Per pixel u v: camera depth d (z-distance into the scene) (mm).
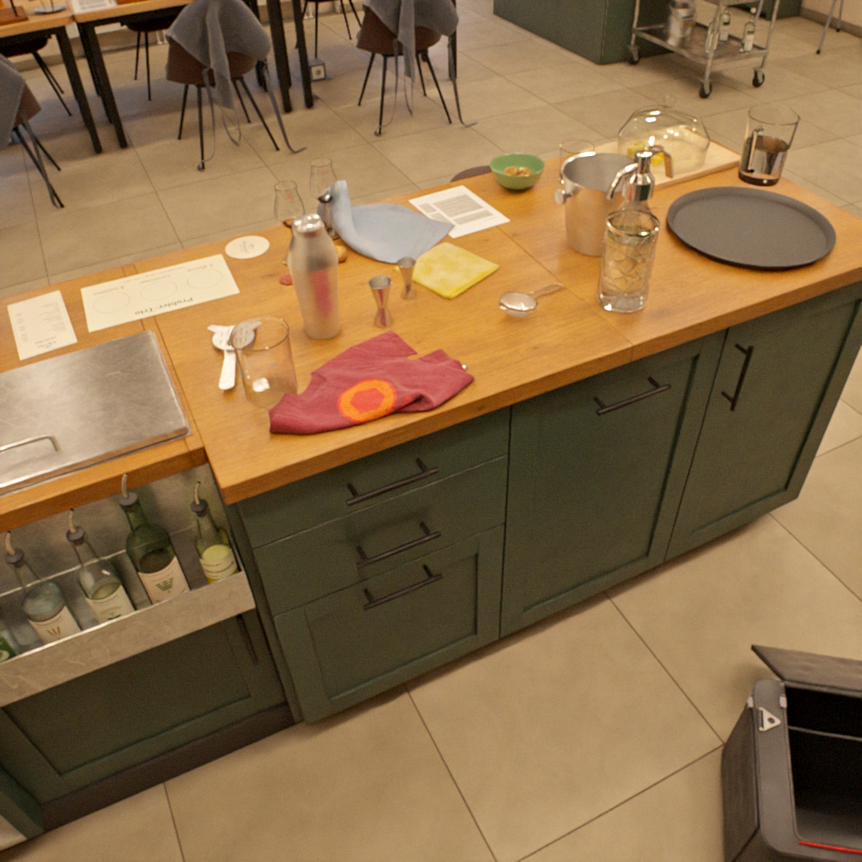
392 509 1414
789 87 4915
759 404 1798
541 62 5318
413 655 1781
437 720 1860
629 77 5070
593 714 1860
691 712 1855
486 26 5981
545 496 1626
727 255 1621
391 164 4142
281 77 4575
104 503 1238
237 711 1731
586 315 1477
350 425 1258
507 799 1717
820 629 2011
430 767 1775
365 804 1716
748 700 1563
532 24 5790
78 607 1345
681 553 2074
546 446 1522
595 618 2058
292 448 1230
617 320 1463
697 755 1777
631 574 2014
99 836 1669
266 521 1286
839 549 2200
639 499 1812
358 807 1712
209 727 1720
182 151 4355
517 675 1942
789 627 2019
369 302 1526
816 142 4272
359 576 1492
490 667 1961
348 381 1328
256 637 1596
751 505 2104
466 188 1879
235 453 1225
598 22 5108
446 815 1695
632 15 5117
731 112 4604
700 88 4721
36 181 4138
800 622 2029
